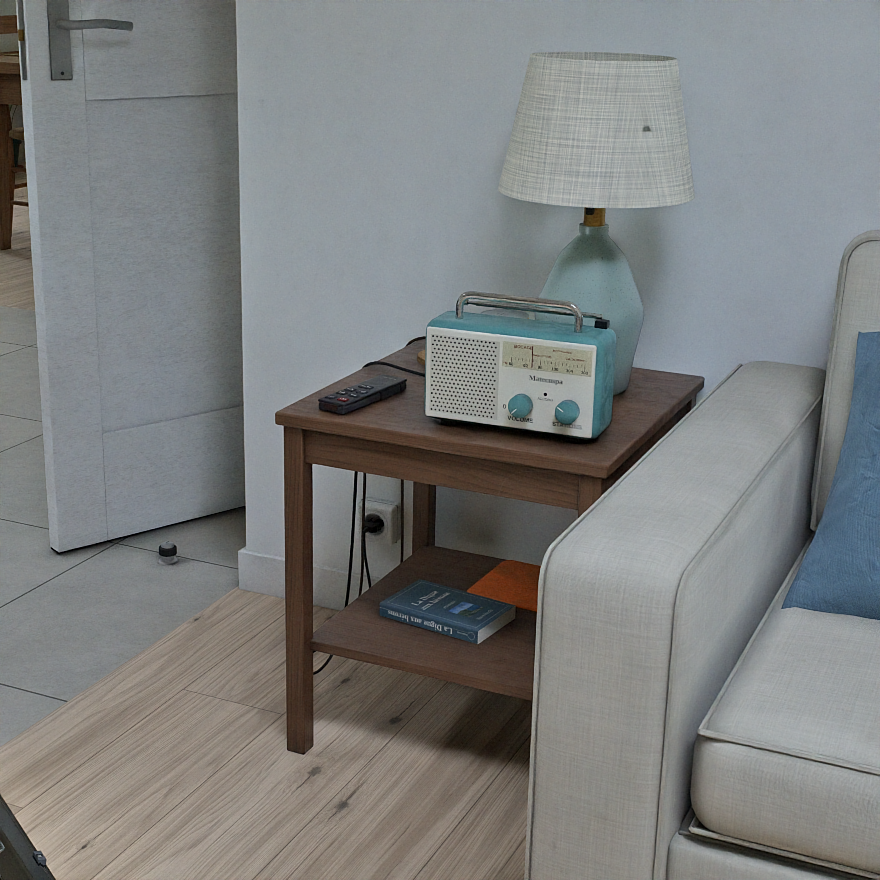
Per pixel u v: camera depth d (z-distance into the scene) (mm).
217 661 2582
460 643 2249
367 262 2577
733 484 1738
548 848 1626
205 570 2960
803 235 2256
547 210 2415
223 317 3134
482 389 2027
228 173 3053
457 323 2028
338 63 2496
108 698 2445
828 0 2149
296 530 2174
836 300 1980
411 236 2529
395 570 2510
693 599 1512
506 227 2452
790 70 2197
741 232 2294
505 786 2214
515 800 2178
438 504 2653
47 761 2251
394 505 2664
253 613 2773
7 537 3100
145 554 3031
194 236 3038
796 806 1501
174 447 3126
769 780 1506
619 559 1519
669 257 2352
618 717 1543
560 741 1580
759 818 1522
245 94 2585
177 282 3039
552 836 1618
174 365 3084
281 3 2509
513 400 1997
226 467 3227
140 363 3029
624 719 1540
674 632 1499
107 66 2810
